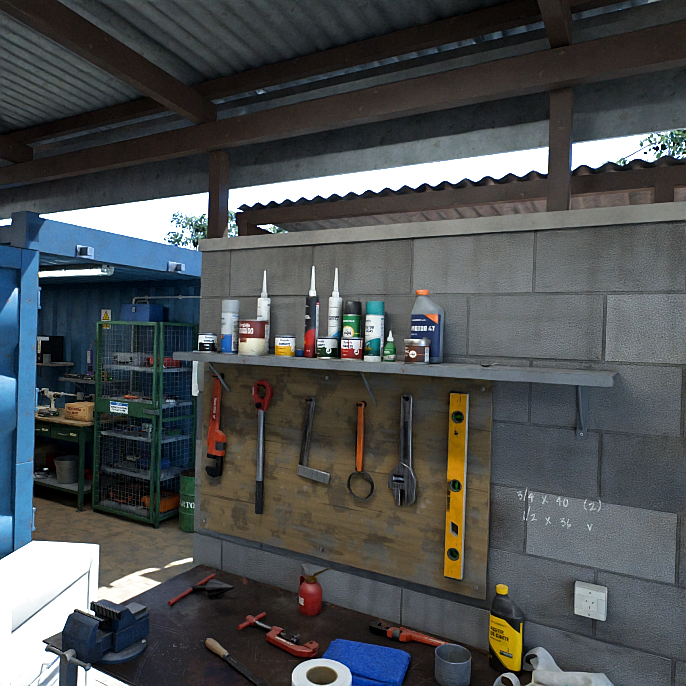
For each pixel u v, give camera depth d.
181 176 2.616
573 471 1.642
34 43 2.080
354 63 1.966
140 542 4.882
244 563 2.239
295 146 2.302
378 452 1.931
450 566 1.776
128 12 1.874
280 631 1.778
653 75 1.671
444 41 1.804
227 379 2.264
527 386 1.708
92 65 2.214
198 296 5.612
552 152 1.676
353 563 1.975
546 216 1.673
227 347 2.048
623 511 1.576
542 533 1.682
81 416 5.777
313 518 2.058
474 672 1.636
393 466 1.903
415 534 1.862
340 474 2.004
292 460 2.106
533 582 1.695
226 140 2.234
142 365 5.594
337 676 1.421
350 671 1.572
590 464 1.620
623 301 1.581
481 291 1.779
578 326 1.638
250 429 2.205
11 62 2.230
